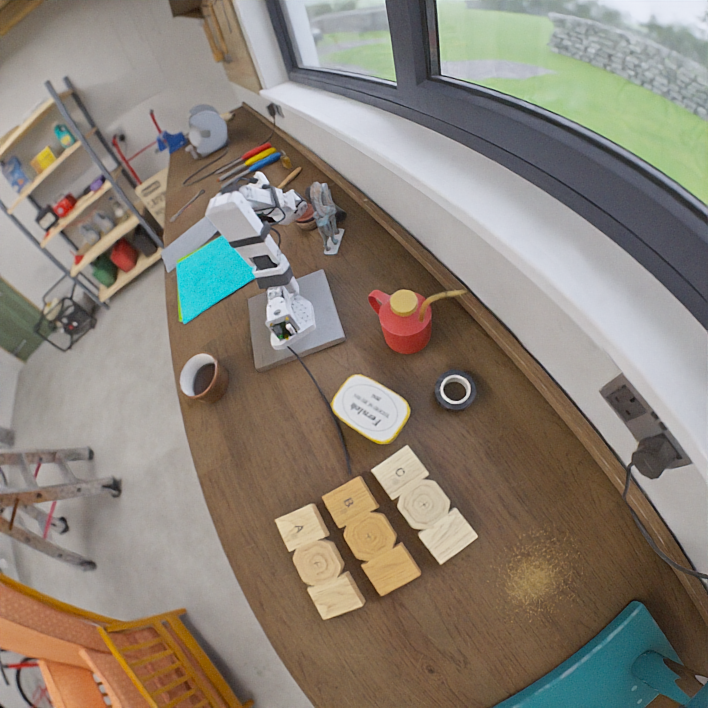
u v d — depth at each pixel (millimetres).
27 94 808
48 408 1628
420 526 332
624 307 256
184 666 546
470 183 394
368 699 204
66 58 860
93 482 1076
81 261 1726
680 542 225
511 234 331
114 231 1818
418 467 375
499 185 385
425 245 592
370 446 419
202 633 800
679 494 223
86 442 1421
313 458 419
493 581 288
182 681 468
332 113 634
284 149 999
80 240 1849
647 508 269
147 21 1059
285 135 1032
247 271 650
